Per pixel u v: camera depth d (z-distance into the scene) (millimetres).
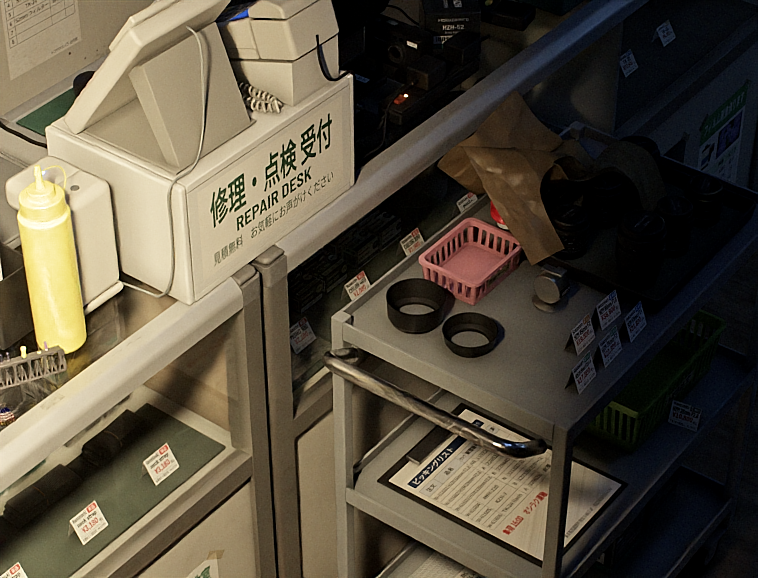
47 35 3601
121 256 2335
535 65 2820
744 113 3706
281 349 2486
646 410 2680
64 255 2127
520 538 2593
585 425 2331
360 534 2935
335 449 2625
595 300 2539
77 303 2183
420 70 2675
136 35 2101
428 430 2790
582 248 2602
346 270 2857
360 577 2997
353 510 2708
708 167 3644
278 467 2606
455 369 2414
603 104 3172
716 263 2613
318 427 2679
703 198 2647
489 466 2718
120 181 2252
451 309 2521
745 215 2664
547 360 2430
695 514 3061
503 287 2563
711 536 3101
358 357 2479
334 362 2395
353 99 2436
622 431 2783
